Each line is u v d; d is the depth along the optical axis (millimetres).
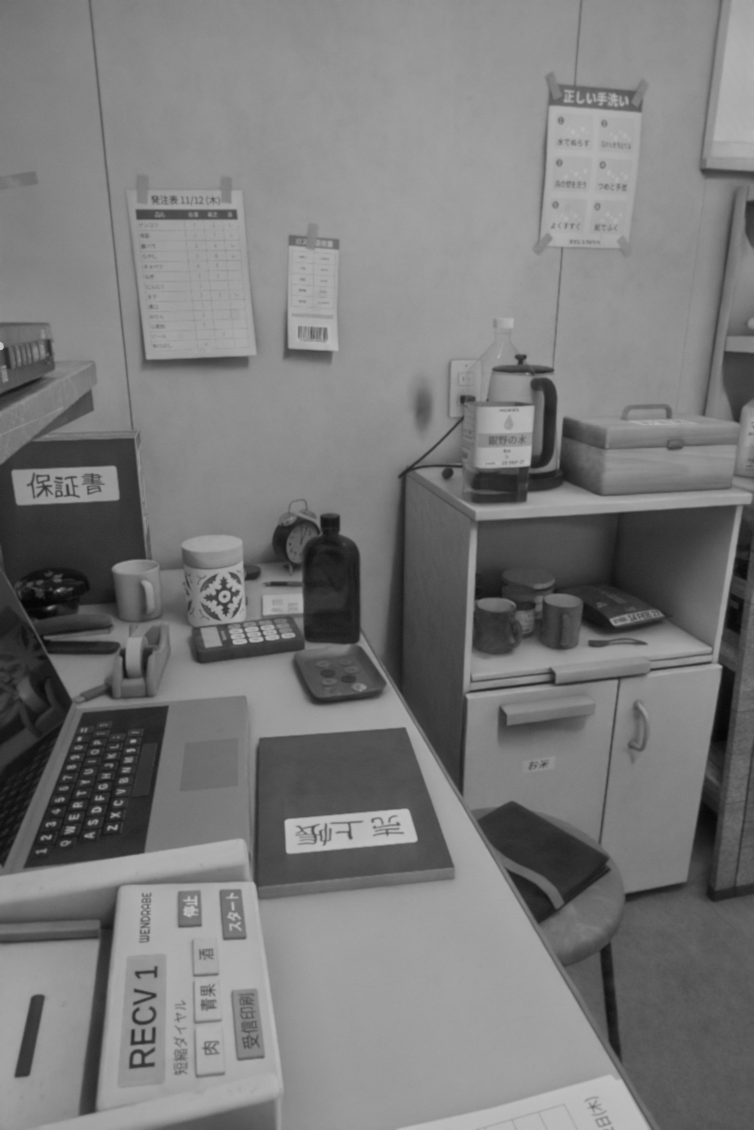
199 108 1354
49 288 1384
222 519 1598
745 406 1764
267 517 1622
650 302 1686
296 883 688
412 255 1526
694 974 1482
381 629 1775
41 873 576
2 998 508
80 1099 453
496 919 666
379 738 926
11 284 1367
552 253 1596
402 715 1008
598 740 1485
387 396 1604
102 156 1340
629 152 1559
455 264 1553
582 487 1425
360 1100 512
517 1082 524
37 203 1338
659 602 1677
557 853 1143
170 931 534
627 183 1579
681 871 1661
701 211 1650
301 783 836
